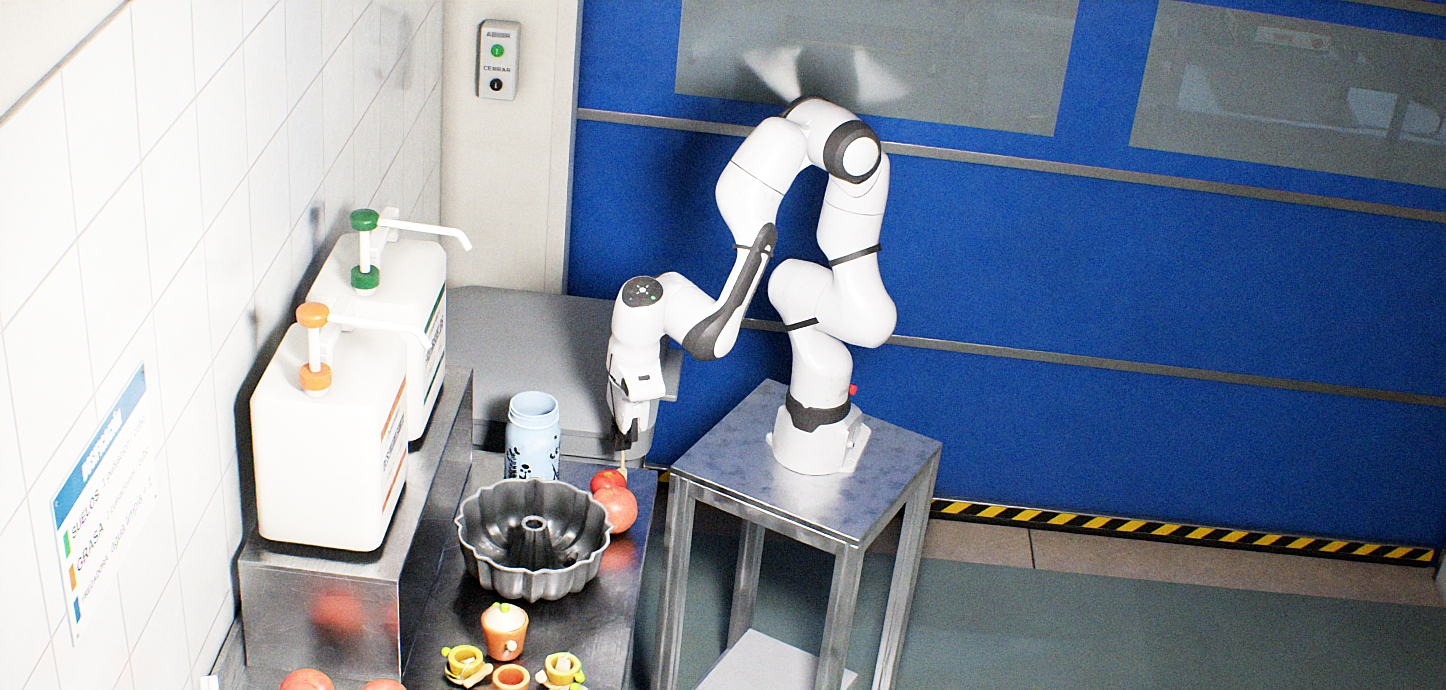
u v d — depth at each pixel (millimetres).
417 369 2748
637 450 3255
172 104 2064
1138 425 4414
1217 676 4134
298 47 2607
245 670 2620
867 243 3044
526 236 4034
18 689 1756
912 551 3491
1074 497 4540
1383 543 4546
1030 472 4507
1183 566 4513
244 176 2408
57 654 1865
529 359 3334
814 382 3166
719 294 4278
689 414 4474
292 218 2698
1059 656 4152
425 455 2801
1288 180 4019
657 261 4240
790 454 3254
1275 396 4346
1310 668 4188
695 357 2919
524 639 2706
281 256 2658
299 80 2638
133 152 1949
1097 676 4099
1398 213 4042
